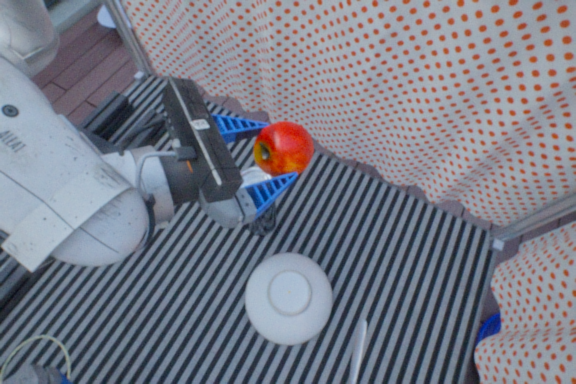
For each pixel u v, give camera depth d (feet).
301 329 1.721
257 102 2.435
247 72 2.148
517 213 1.938
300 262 1.869
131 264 1.995
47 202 0.677
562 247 1.547
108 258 0.785
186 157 0.872
